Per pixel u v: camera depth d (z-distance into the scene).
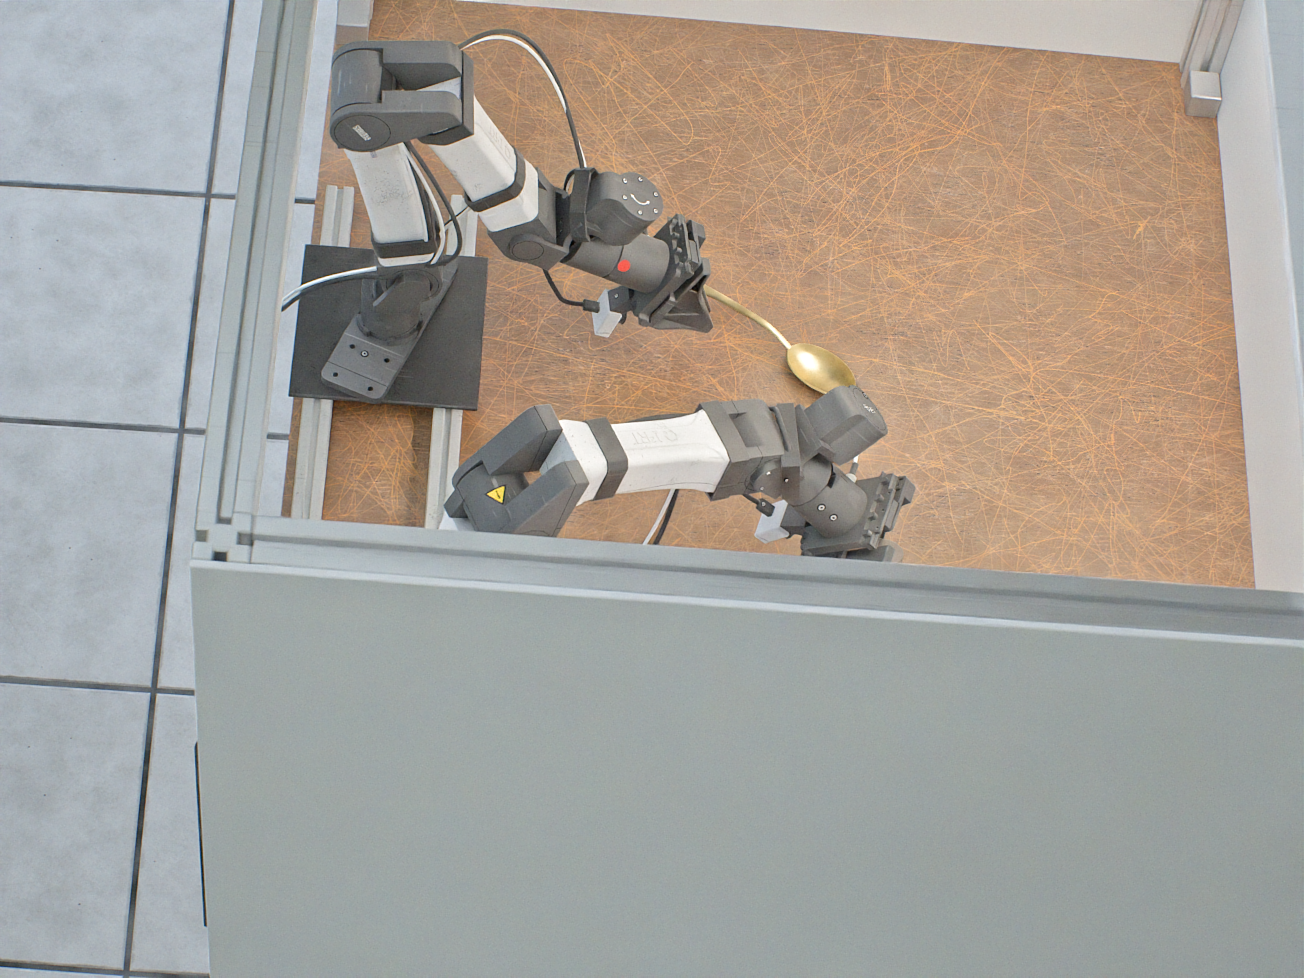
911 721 2.475
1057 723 2.472
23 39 4.965
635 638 2.391
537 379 3.663
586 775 2.555
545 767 2.547
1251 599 2.395
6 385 4.627
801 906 2.723
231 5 5.034
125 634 4.430
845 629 2.373
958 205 3.846
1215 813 2.579
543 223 3.456
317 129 4.918
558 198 3.527
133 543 4.507
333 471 3.576
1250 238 3.740
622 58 3.921
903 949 2.782
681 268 3.538
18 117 4.884
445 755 2.537
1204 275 3.823
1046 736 2.488
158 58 4.966
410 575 2.346
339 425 3.608
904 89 3.933
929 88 3.938
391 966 2.838
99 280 4.737
